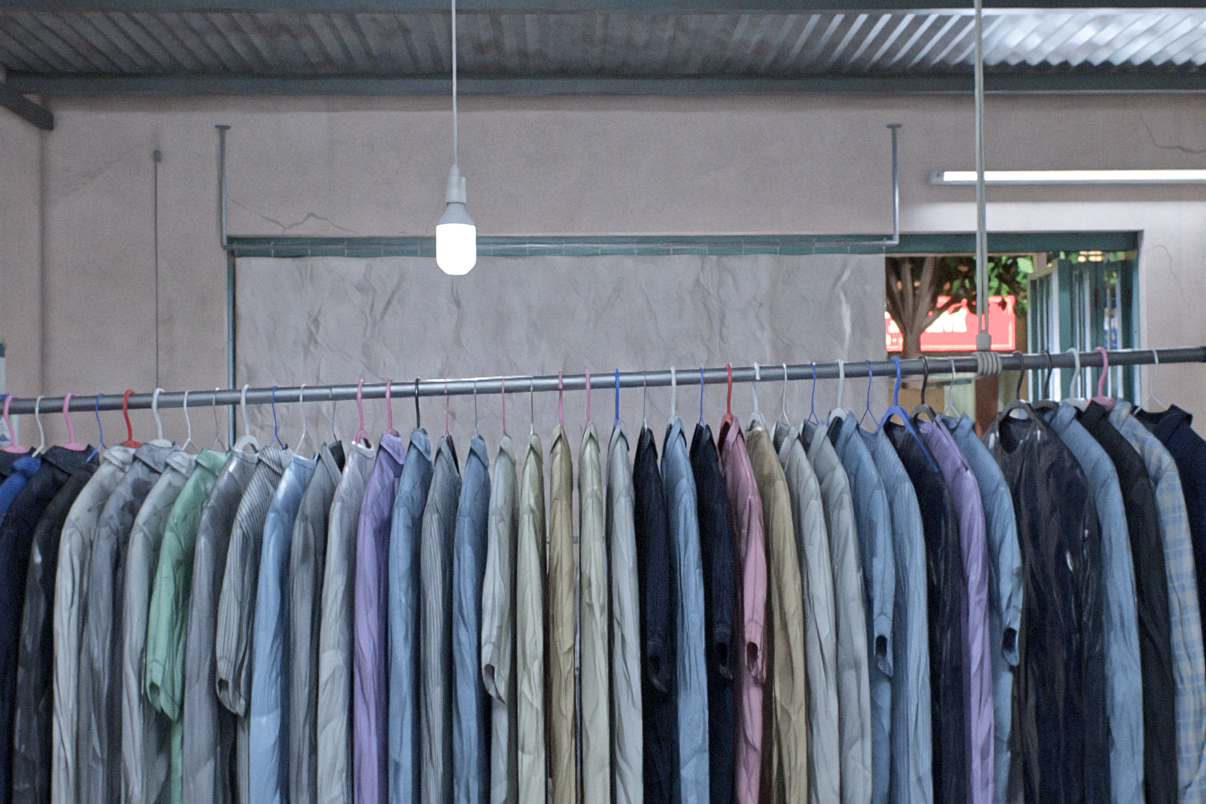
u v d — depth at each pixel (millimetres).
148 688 1533
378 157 4149
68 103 4111
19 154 3931
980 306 1832
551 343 4081
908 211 4219
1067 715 1644
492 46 3689
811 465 1766
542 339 4079
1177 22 3530
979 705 1575
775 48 3728
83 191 4107
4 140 3827
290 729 1555
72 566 1546
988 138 4235
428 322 4099
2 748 1521
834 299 4129
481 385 1791
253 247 4056
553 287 4090
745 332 4123
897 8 3203
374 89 3882
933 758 1636
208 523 1565
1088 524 1588
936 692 1629
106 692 1528
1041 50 3791
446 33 3577
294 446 4075
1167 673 1580
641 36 3579
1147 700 1593
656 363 4131
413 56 3768
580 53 3763
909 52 3796
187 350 4110
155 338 4107
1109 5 3226
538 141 4172
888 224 4215
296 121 4141
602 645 1552
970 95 4236
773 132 4206
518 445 4106
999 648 1643
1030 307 4756
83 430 4091
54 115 4108
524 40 3614
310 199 4137
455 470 1770
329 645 1540
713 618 1562
